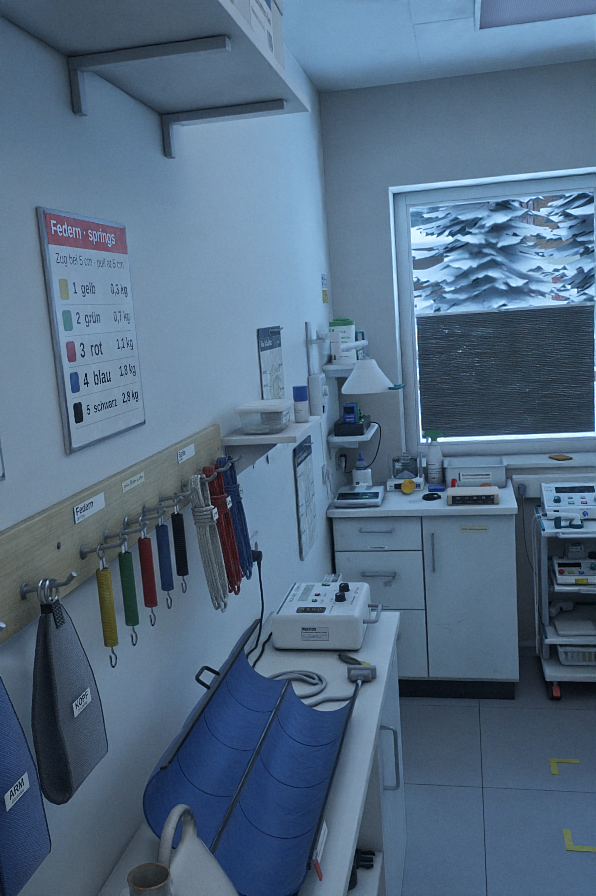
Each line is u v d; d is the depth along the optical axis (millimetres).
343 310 3923
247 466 2110
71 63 1321
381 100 3720
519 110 3617
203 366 1958
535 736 3296
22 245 1169
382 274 3857
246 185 2416
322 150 3800
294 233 3089
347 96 3746
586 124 3575
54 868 1195
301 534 2961
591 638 3473
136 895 938
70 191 1320
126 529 1435
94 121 1416
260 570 2273
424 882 2512
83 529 1277
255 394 2432
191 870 1052
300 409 2237
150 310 1639
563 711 3476
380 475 4032
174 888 1002
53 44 1258
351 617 2145
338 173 3814
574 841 2651
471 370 4071
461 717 3486
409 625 3585
